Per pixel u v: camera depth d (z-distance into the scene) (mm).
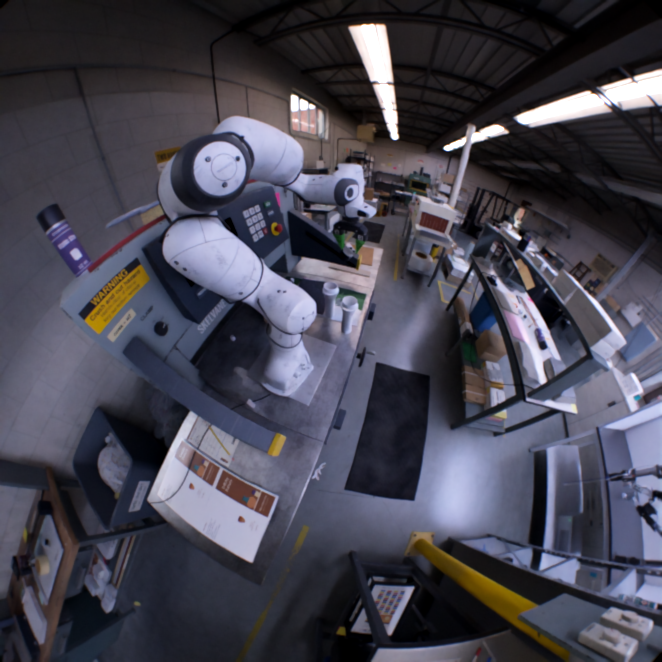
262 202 586
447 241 1837
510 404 726
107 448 566
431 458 1169
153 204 324
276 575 570
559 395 492
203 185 126
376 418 1418
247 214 535
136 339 313
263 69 586
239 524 337
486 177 4062
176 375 350
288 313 376
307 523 888
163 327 393
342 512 949
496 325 2124
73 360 451
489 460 1051
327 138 2513
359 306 928
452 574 290
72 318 143
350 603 357
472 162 3954
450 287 2620
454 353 1819
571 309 370
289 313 375
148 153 481
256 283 323
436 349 1854
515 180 3403
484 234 1332
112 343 254
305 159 2268
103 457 492
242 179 157
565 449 681
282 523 365
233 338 778
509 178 3304
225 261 246
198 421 550
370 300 970
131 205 592
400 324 2070
